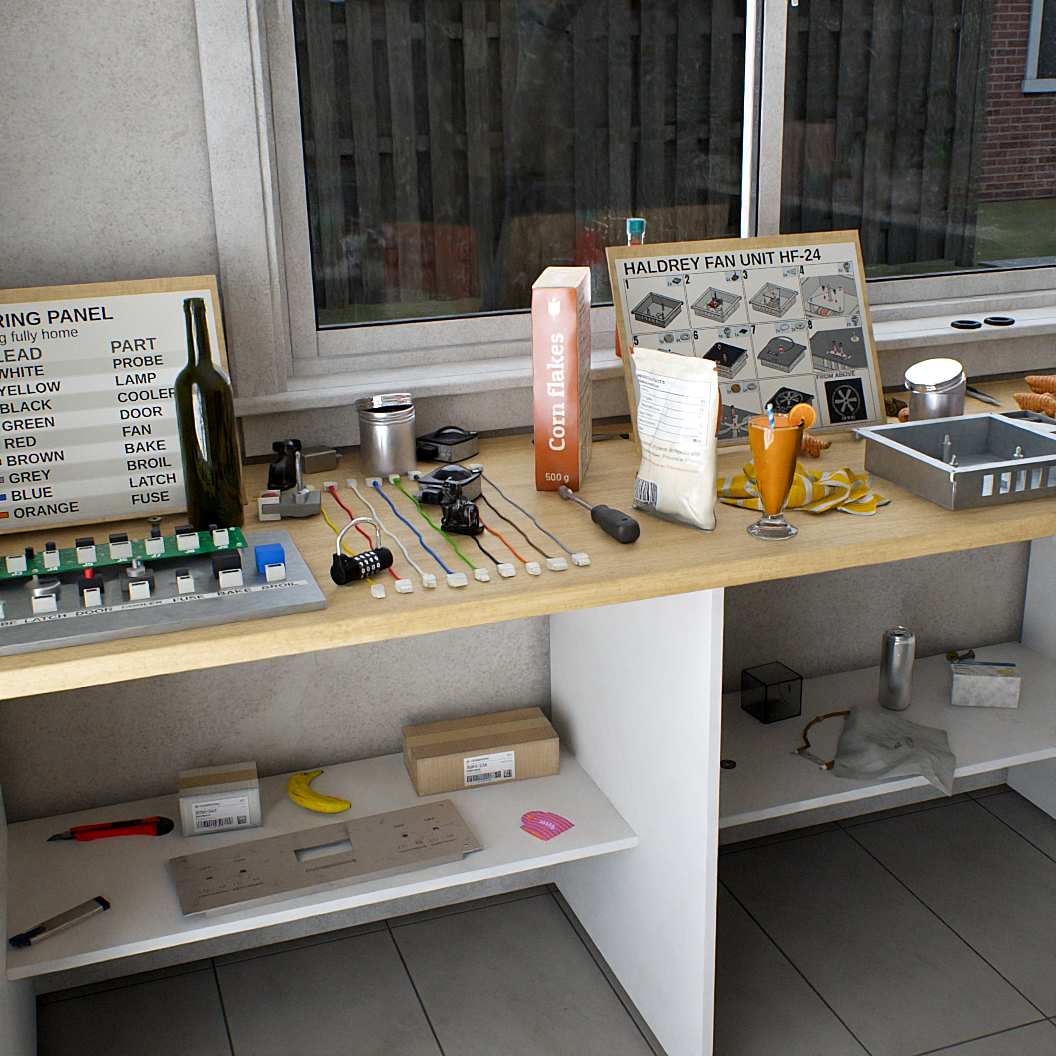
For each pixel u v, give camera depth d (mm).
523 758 2277
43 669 1449
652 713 1999
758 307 2185
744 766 2318
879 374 2243
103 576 1660
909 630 2486
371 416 2034
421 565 1706
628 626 2044
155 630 1518
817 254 2224
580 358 1940
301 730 2318
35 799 2200
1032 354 2567
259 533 1798
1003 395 2464
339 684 2316
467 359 2324
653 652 1965
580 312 1927
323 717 2324
